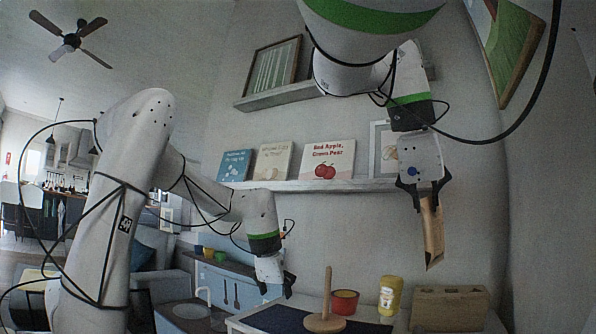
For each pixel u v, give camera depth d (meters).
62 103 3.094
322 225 0.894
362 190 0.773
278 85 1.054
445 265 0.645
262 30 1.290
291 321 0.598
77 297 0.185
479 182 0.636
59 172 4.152
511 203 0.544
